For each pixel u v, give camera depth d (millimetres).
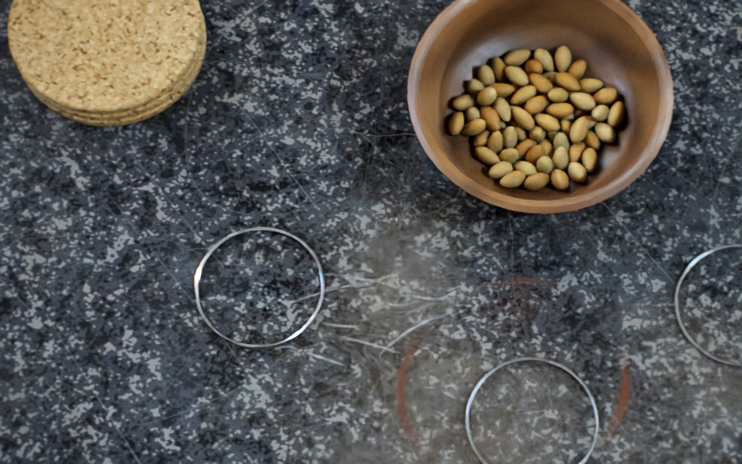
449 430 837
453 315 857
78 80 884
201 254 869
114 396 844
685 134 891
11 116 897
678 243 870
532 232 873
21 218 877
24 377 847
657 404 841
